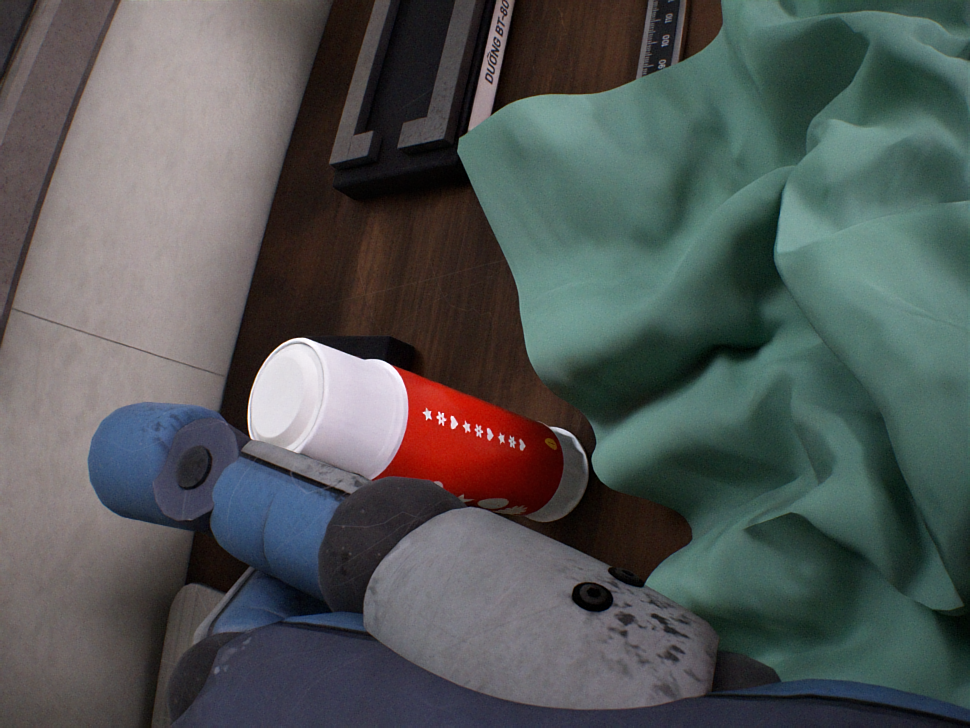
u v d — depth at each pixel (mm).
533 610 63
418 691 61
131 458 97
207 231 361
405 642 67
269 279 369
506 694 59
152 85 332
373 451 168
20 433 292
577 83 280
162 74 336
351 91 331
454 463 186
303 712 62
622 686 58
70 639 307
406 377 179
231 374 369
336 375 159
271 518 85
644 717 55
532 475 211
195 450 94
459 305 287
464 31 294
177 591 352
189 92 348
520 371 262
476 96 293
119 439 99
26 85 269
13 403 289
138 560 335
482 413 198
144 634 337
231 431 94
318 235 354
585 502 234
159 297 343
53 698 298
